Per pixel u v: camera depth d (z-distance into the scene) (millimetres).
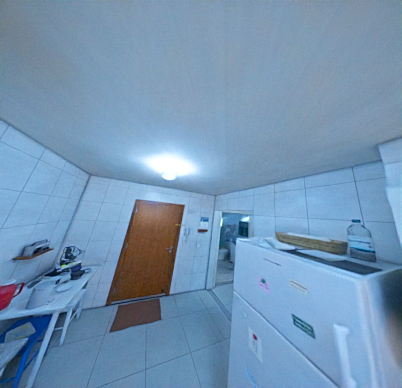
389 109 459
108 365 1048
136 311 1622
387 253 700
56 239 1481
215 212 2615
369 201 799
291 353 500
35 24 321
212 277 2325
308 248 811
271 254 668
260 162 974
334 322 419
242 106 502
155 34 319
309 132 610
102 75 431
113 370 1019
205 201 2600
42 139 922
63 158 1273
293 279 551
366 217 795
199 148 849
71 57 386
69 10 292
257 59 350
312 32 292
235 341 744
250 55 343
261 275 692
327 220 962
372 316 391
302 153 797
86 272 1463
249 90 437
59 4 285
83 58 386
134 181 2060
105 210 1864
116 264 1800
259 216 1547
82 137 844
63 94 521
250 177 1346
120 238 1877
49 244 1273
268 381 548
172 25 301
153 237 2066
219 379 1022
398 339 436
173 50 347
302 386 452
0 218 855
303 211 1124
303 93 430
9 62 416
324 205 999
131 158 1124
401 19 263
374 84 385
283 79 394
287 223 1225
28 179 977
